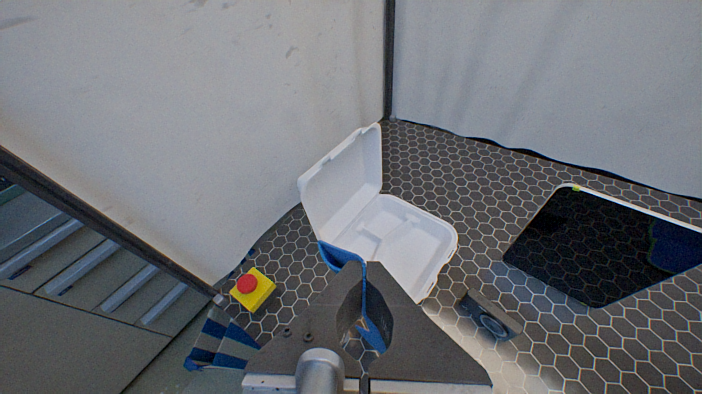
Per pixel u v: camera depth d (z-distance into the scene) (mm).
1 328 697
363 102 823
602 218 360
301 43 511
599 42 526
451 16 635
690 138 540
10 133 266
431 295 523
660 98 527
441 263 516
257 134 520
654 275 363
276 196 648
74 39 271
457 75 727
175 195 426
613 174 732
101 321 908
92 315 876
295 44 497
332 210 583
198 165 443
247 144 512
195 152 430
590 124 622
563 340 449
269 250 634
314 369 77
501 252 566
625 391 398
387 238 590
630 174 648
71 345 859
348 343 483
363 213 625
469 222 624
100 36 286
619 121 586
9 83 250
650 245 341
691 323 445
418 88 817
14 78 251
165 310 1113
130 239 366
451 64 713
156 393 1161
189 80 380
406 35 728
